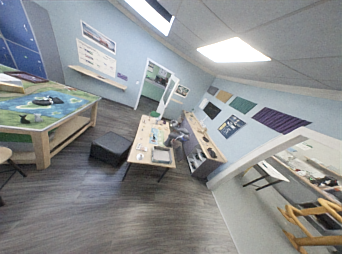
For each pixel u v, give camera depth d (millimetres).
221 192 2753
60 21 2759
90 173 1854
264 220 2782
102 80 3128
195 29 1336
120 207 1679
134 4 2128
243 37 1045
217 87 3496
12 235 1341
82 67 3209
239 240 2165
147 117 2731
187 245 1739
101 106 3411
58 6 2654
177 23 1479
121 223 1581
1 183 1569
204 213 2166
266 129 1968
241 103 2476
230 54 1528
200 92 4031
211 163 2413
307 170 3652
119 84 3437
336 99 1573
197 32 1379
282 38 895
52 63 2949
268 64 1376
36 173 1696
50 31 2773
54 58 2962
